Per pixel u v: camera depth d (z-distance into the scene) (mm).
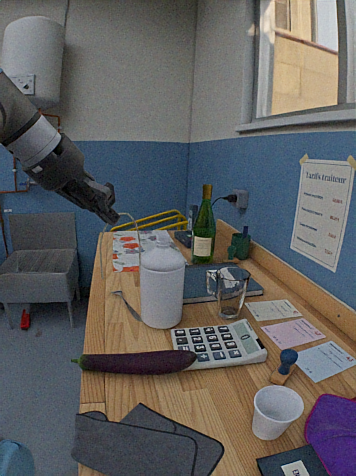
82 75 1568
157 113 1787
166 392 419
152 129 1821
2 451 191
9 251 1870
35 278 1534
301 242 779
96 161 1811
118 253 1035
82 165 335
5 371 1254
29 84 1194
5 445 202
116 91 1665
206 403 398
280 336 577
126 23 1487
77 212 1904
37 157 292
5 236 1825
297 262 802
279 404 355
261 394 346
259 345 504
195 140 1778
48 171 306
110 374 449
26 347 1479
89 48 1504
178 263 549
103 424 338
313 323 627
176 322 597
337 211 627
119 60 1586
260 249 990
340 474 248
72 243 1963
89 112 1676
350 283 591
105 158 1818
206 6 1363
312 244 730
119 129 1768
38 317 1804
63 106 1617
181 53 1656
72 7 1347
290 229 832
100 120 1715
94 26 1446
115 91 1664
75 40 1457
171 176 1975
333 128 606
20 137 266
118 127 1762
